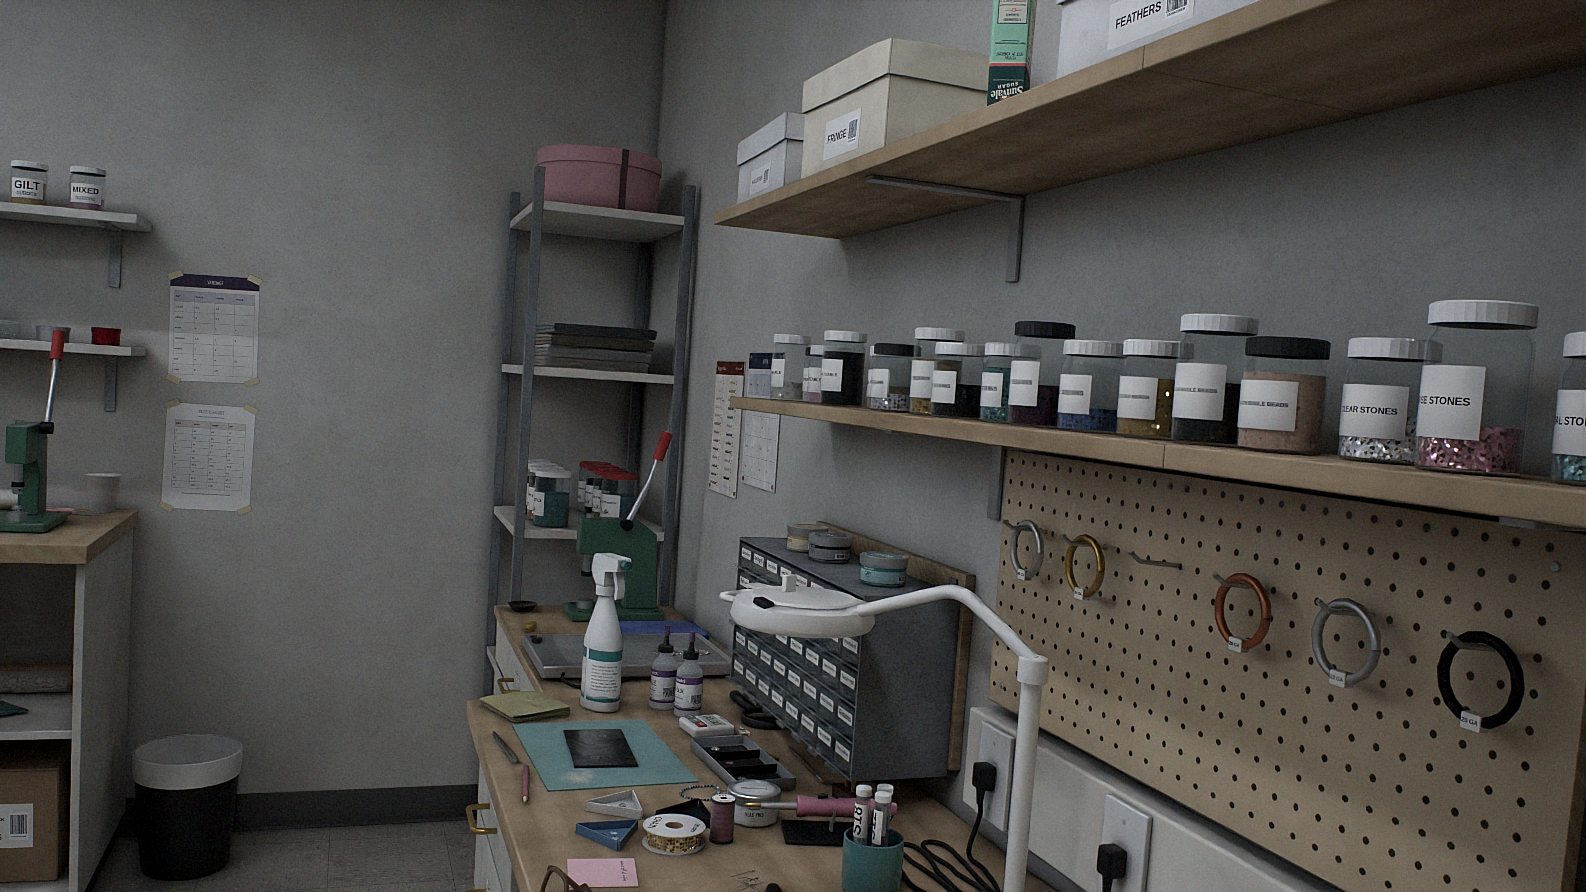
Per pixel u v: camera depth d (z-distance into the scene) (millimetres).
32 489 2663
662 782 1619
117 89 2971
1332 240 1031
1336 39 805
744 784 1522
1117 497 1257
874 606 1383
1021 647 1254
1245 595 1069
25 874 2580
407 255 3244
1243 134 1100
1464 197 905
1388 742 913
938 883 1349
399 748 3336
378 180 3203
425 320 3273
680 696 1941
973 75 1465
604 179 2986
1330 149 1037
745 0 2705
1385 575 924
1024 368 1231
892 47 1423
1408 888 887
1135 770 1206
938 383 1411
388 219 3220
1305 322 1057
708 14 2999
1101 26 1004
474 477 3351
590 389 3445
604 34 3380
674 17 3338
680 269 2987
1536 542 804
